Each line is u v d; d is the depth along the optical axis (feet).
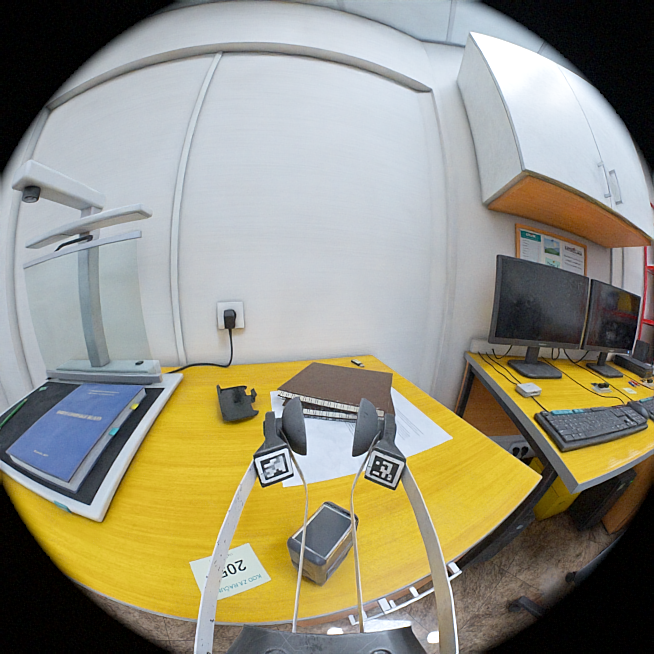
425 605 0.930
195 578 0.300
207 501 0.646
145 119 1.164
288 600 0.303
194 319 1.979
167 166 1.488
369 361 2.374
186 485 0.696
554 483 1.570
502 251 2.296
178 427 1.082
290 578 0.386
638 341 1.236
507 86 0.804
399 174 2.234
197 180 1.650
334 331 2.451
